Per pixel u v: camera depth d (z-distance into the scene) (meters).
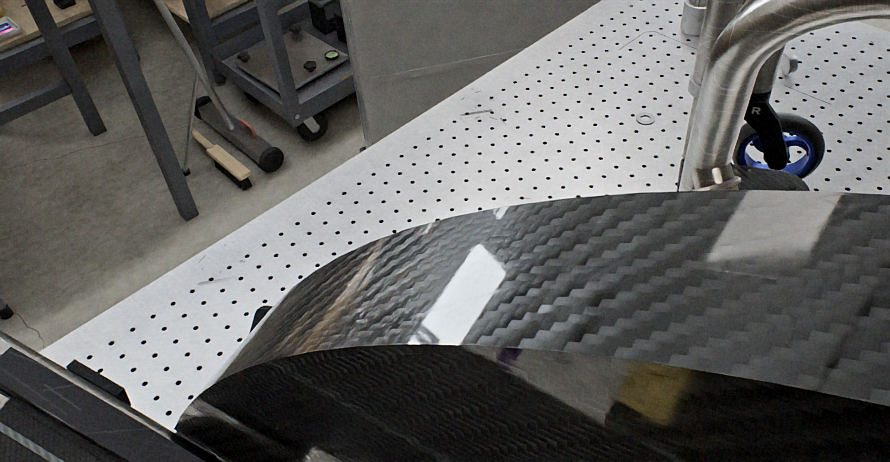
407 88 1.825
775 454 0.130
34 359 0.297
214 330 0.895
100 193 2.355
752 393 0.123
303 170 2.367
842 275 0.131
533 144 1.081
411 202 1.025
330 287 0.223
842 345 0.121
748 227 0.147
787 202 0.148
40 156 2.495
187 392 0.840
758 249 0.142
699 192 0.160
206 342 0.889
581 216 0.172
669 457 0.146
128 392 0.846
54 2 2.674
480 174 1.046
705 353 0.128
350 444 0.219
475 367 0.159
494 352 0.152
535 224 0.178
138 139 2.524
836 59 1.165
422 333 0.167
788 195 0.150
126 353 0.881
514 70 1.205
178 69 2.787
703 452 0.140
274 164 2.353
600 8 1.309
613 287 0.149
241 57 2.459
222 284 0.942
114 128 2.572
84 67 2.830
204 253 0.979
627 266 0.152
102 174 2.415
